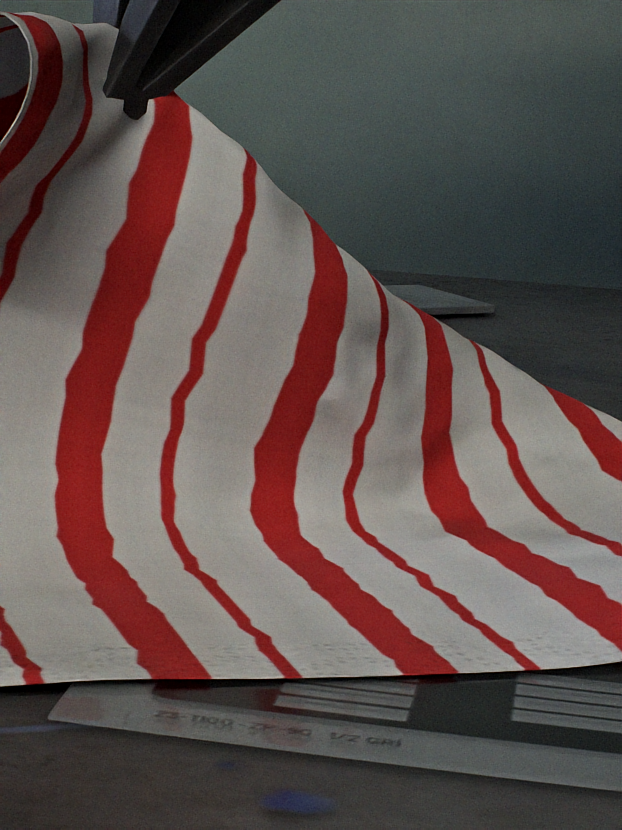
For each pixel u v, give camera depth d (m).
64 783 0.321
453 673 0.377
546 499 0.478
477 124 0.910
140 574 0.419
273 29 0.898
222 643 0.381
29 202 0.415
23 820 0.306
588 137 0.914
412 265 0.921
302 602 0.410
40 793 0.317
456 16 0.900
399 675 0.373
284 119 0.906
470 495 0.478
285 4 0.896
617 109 0.912
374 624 0.400
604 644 0.396
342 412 0.456
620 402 0.651
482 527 0.469
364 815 0.319
